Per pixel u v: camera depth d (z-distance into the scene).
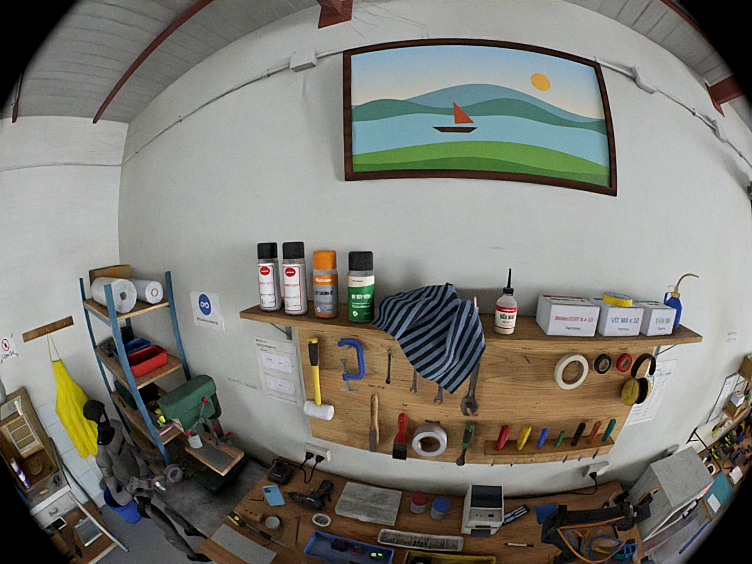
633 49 0.306
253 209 0.856
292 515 0.747
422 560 0.544
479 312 0.716
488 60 0.504
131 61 0.505
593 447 0.573
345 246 0.788
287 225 0.829
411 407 0.800
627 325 0.449
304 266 0.686
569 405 0.650
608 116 0.434
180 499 0.722
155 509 0.608
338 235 0.787
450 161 0.642
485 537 0.580
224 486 0.908
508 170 0.605
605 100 0.417
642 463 0.581
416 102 0.608
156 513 0.591
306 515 0.758
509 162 0.597
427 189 0.691
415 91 0.597
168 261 1.068
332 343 0.831
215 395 1.028
